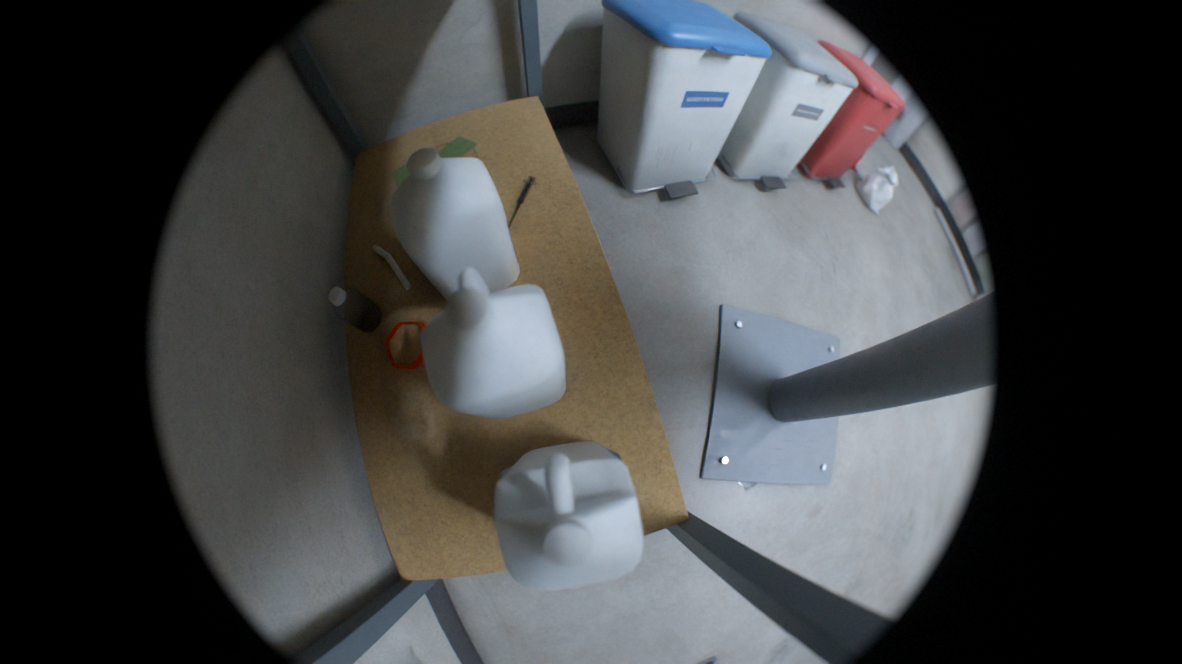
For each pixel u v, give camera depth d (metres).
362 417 0.558
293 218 0.473
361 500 0.517
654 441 0.557
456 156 0.707
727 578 0.316
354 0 0.319
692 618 0.644
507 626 0.641
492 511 0.525
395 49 0.522
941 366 0.253
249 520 0.230
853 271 0.902
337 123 0.599
